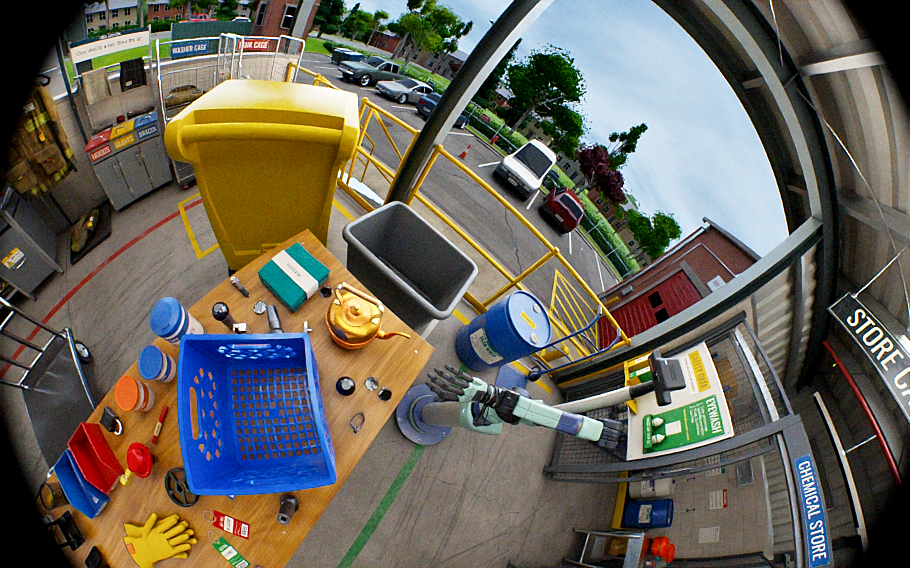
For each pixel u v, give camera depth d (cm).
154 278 53.9
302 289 61.4
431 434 136.0
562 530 129.6
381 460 111.1
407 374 74.8
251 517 19.2
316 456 42.0
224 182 51.9
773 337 75.6
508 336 144.4
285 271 59.8
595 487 184.1
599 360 197.8
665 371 42.3
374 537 73.8
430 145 142.1
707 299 114.2
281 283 57.6
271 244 99.6
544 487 155.7
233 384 36.9
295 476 26.4
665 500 131.6
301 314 62.4
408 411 137.2
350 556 56.8
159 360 18.6
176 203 76.8
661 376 42.5
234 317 46.0
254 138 41.6
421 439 130.2
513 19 65.3
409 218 149.8
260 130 40.8
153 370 16.1
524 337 142.7
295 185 78.7
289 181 74.8
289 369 51.0
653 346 158.1
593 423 51.4
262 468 28.0
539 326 159.0
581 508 156.2
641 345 168.9
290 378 50.6
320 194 91.7
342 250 177.2
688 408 94.1
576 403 70.0
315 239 78.8
